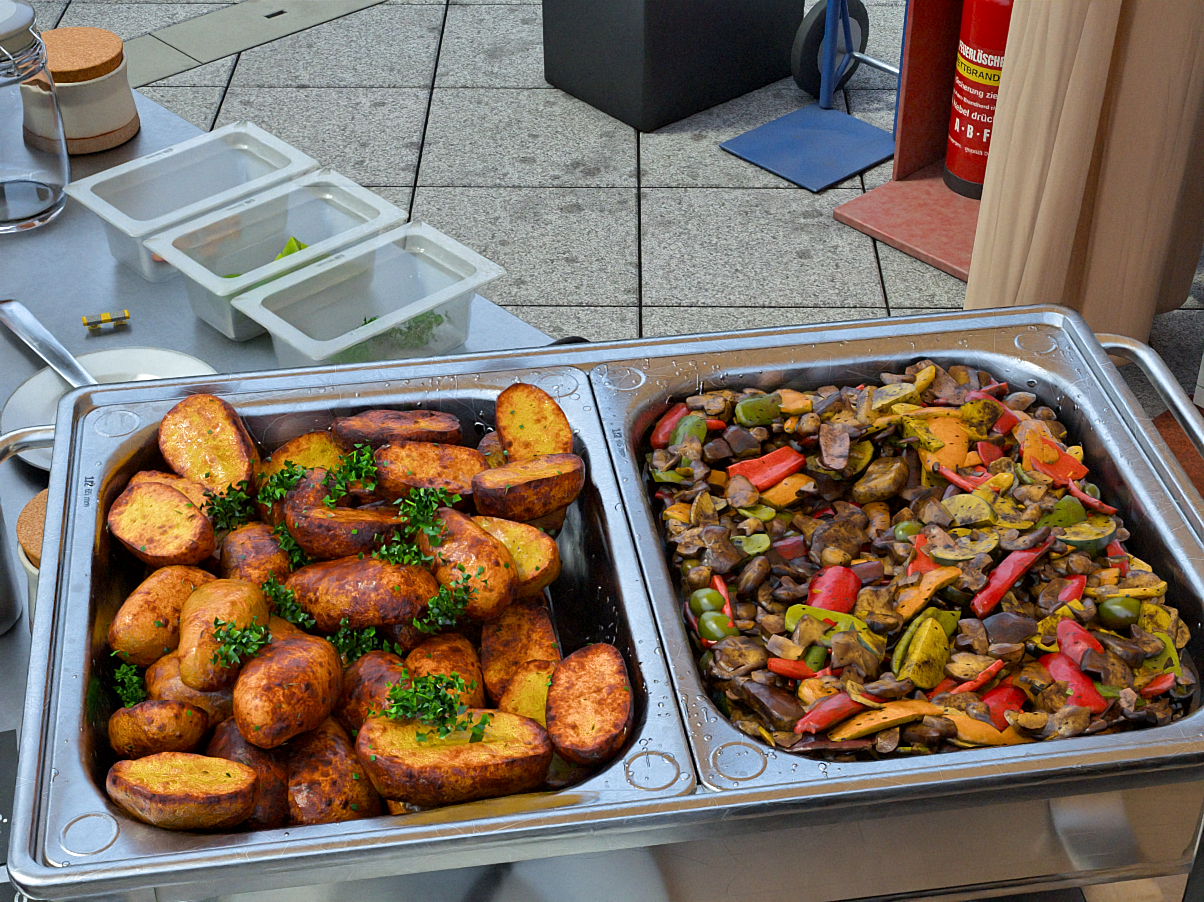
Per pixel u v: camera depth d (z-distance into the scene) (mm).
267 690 832
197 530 927
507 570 916
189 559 927
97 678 891
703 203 3489
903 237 3351
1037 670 885
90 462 1001
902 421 1032
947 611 928
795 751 849
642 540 950
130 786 802
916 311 3200
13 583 1234
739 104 3804
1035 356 1078
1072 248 2950
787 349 1084
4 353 1495
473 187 3538
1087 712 861
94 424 1028
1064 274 2785
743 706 892
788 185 3545
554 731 841
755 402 1052
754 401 1053
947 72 3472
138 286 1573
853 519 990
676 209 3472
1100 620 928
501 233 3405
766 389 1084
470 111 3782
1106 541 959
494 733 841
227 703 884
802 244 3374
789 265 3317
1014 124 2662
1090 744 838
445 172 3585
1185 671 901
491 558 913
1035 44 2585
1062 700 870
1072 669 886
